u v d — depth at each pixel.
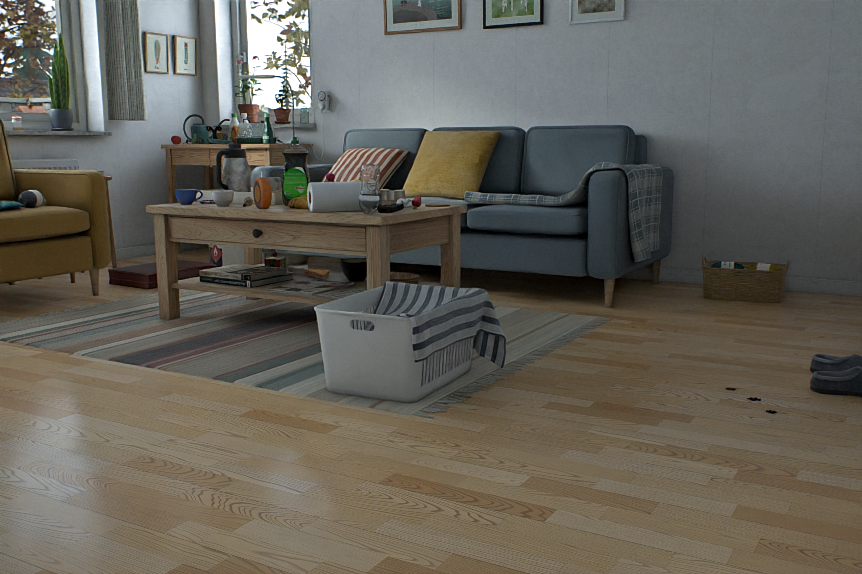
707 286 3.976
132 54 5.296
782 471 1.895
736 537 1.580
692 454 2.000
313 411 2.334
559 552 1.525
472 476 1.874
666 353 2.958
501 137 4.531
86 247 4.010
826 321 3.472
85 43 5.214
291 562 1.493
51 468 1.931
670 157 4.384
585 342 3.126
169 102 5.675
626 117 4.467
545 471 1.901
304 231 3.122
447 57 4.938
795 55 4.022
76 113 5.269
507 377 2.664
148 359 2.882
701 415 2.285
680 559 1.497
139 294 4.166
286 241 3.172
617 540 1.570
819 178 4.049
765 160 4.157
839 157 3.992
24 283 4.511
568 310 3.723
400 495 1.775
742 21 4.116
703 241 4.363
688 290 4.212
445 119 5.005
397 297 2.791
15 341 3.161
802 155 4.071
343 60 5.302
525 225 3.841
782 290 3.887
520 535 1.591
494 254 3.974
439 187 4.398
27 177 4.210
